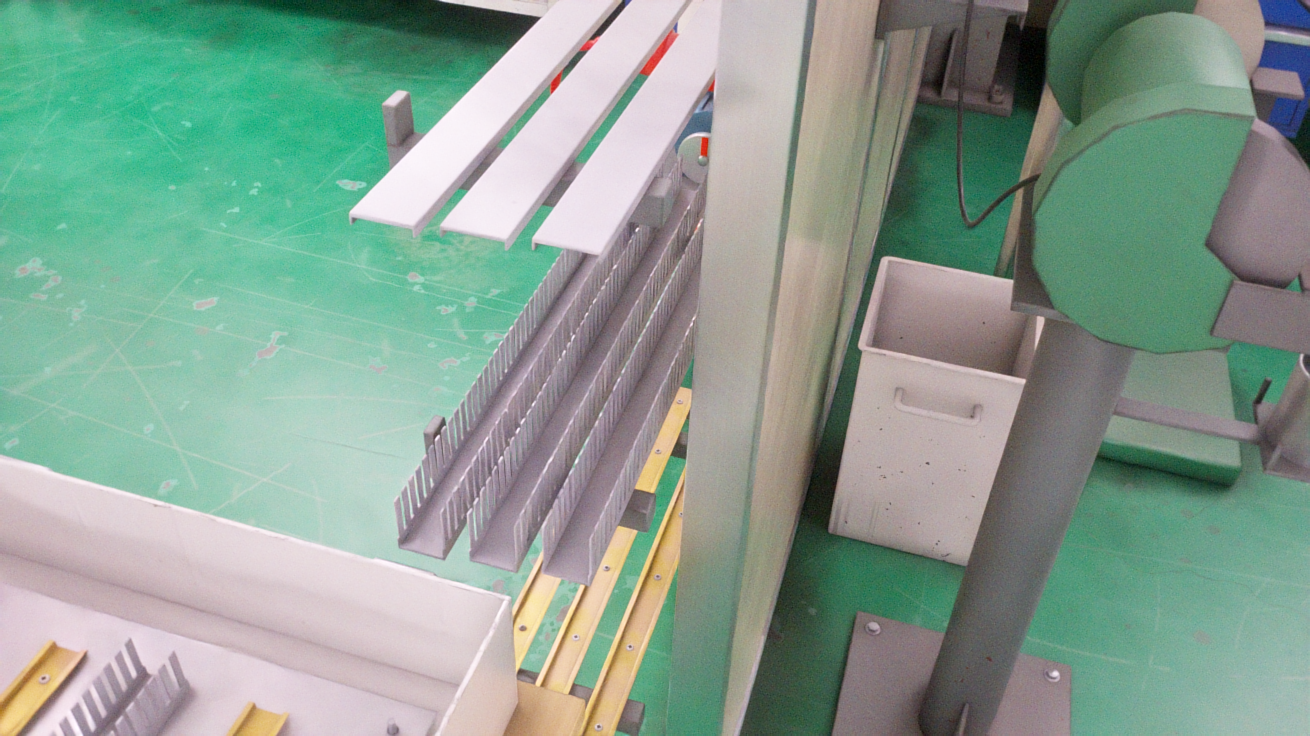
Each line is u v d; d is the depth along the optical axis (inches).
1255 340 36.76
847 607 73.81
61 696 34.36
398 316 96.25
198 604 37.56
